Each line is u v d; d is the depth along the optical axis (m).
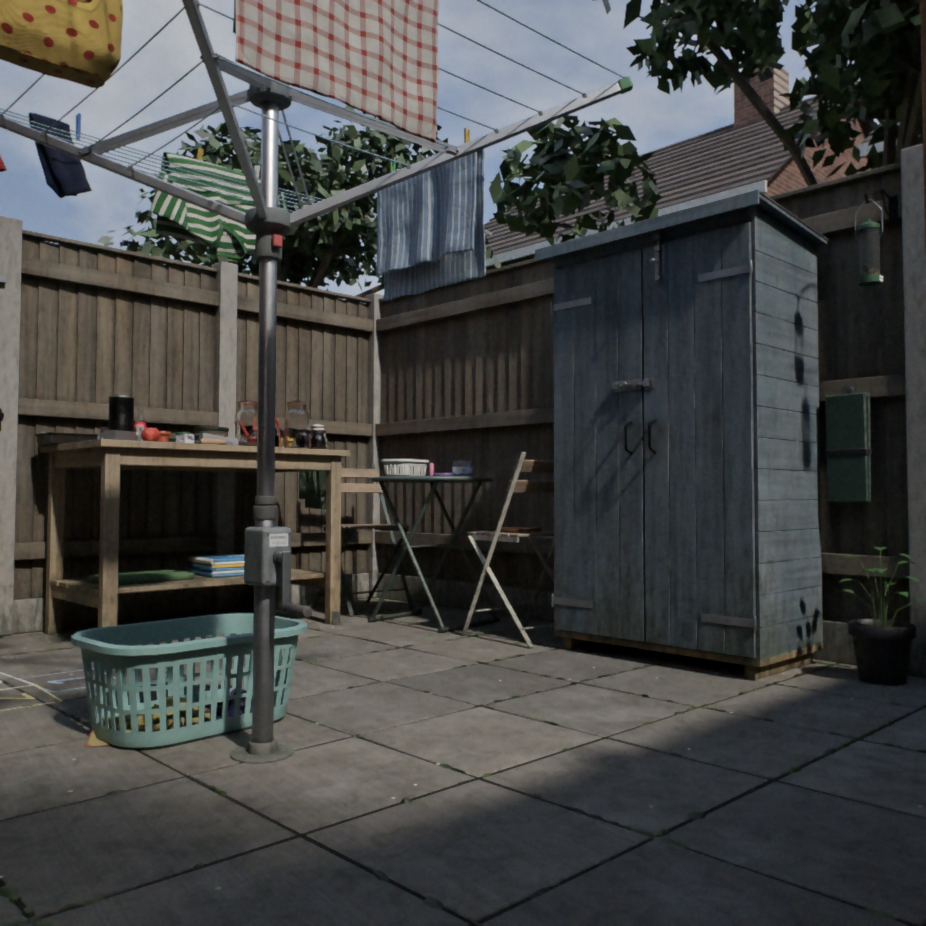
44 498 3.954
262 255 2.087
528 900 1.327
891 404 3.113
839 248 3.265
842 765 1.991
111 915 1.274
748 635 2.883
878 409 3.149
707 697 2.653
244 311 4.679
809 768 1.969
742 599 2.903
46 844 1.532
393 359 5.192
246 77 1.967
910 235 3.034
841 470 3.137
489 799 1.764
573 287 3.475
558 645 3.569
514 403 4.460
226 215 2.115
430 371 4.945
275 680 2.501
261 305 2.096
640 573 3.201
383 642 3.630
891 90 6.318
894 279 3.121
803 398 3.147
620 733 2.249
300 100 2.147
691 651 3.055
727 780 1.884
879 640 2.820
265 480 2.076
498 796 1.782
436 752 2.080
